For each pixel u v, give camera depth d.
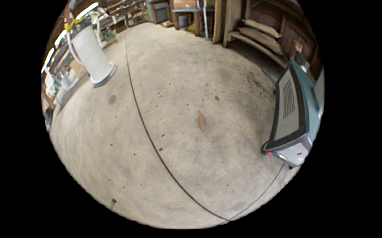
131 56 0.894
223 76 0.566
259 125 0.320
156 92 0.520
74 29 0.179
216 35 0.837
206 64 0.661
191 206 0.111
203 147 0.310
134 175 0.216
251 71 0.584
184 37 1.101
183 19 1.428
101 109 0.451
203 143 0.322
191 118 0.403
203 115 0.407
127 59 0.868
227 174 0.208
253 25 0.520
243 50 0.822
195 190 0.178
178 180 0.218
